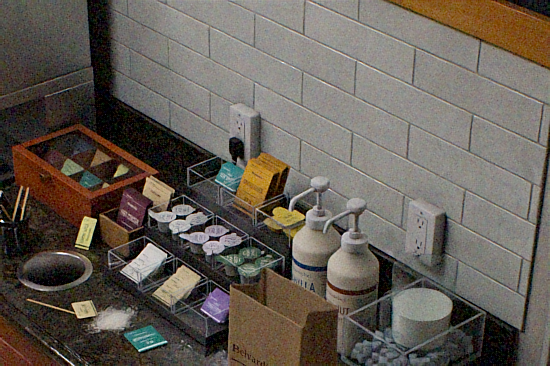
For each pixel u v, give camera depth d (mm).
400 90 2733
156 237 3061
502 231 2658
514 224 2627
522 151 2543
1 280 3063
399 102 2748
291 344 2430
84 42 3364
